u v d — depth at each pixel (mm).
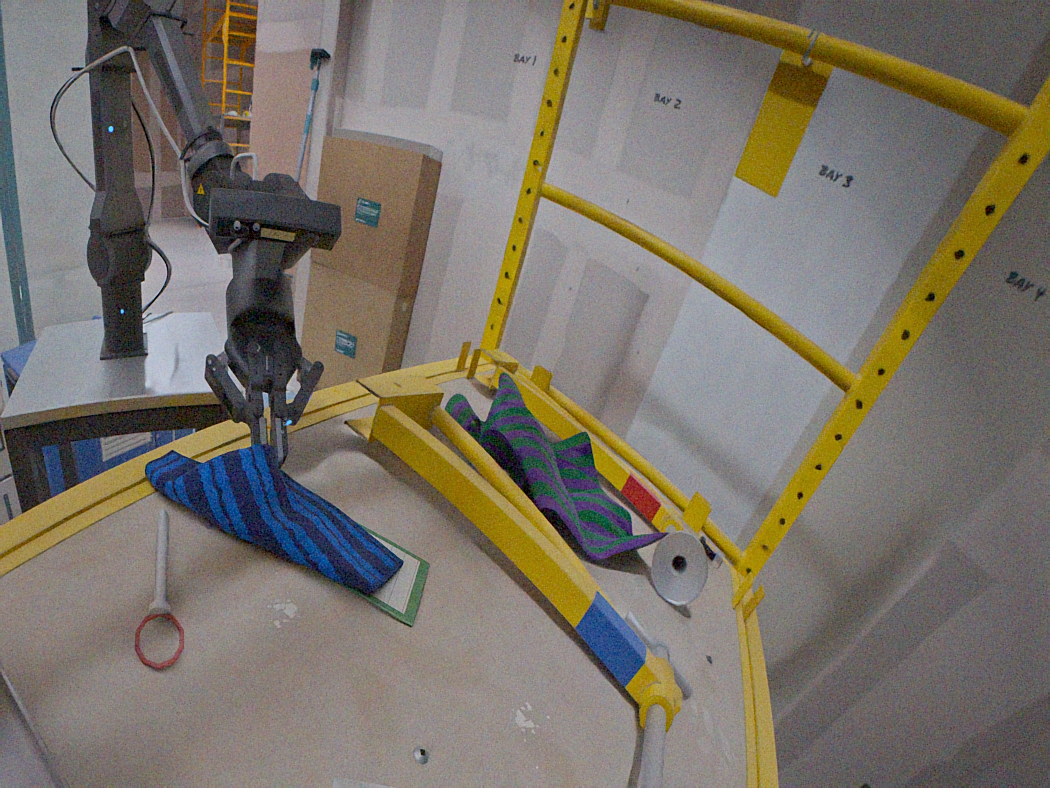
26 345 1329
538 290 1391
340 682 301
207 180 364
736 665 368
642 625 346
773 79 212
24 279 1353
